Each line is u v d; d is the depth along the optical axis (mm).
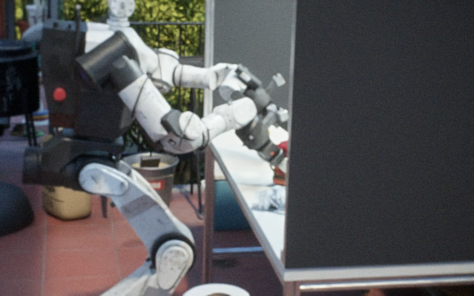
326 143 2068
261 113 2942
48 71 2483
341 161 2087
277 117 2686
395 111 2077
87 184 2601
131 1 2516
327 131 2061
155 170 4643
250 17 3446
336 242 2140
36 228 4450
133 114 2387
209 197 3572
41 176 2598
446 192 2155
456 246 2199
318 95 2034
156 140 2405
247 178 2843
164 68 2963
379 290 3840
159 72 2957
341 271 2169
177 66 3001
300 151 2062
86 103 2511
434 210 2163
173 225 2719
